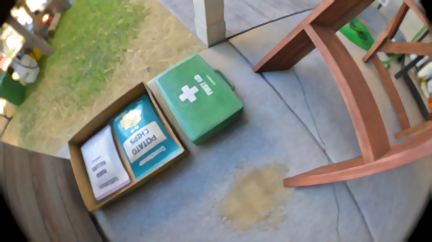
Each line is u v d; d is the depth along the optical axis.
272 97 0.534
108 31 0.757
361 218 0.326
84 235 0.255
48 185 0.244
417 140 0.126
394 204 0.304
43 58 0.779
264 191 0.414
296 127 0.488
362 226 0.309
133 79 0.590
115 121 0.478
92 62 0.655
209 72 0.478
